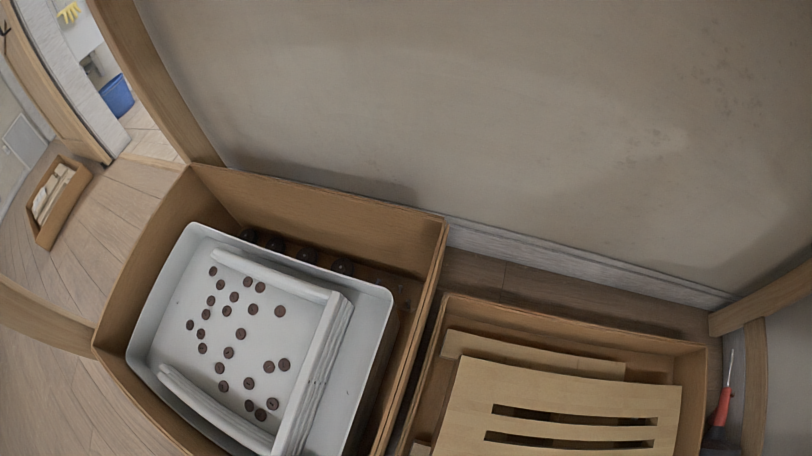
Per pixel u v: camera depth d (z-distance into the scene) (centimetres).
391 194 52.4
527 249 51.9
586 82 23.3
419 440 40.3
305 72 32.9
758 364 24.6
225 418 27.5
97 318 48.5
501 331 50.3
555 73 24.0
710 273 38.2
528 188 40.1
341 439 30.8
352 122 39.2
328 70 32.0
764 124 13.5
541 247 50.8
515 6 19.6
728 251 31.3
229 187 45.8
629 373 43.3
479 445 34.3
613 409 34.6
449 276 56.8
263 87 36.7
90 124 65.9
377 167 46.7
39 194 73.0
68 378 36.3
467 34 23.7
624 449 30.7
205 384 33.3
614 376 40.6
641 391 35.3
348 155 46.1
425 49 26.6
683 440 28.6
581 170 33.5
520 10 19.7
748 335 30.8
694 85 16.8
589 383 37.7
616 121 25.4
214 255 39.1
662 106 20.9
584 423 36.9
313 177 55.0
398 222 38.5
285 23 26.5
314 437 30.7
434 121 35.1
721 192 24.3
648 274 46.2
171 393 30.5
